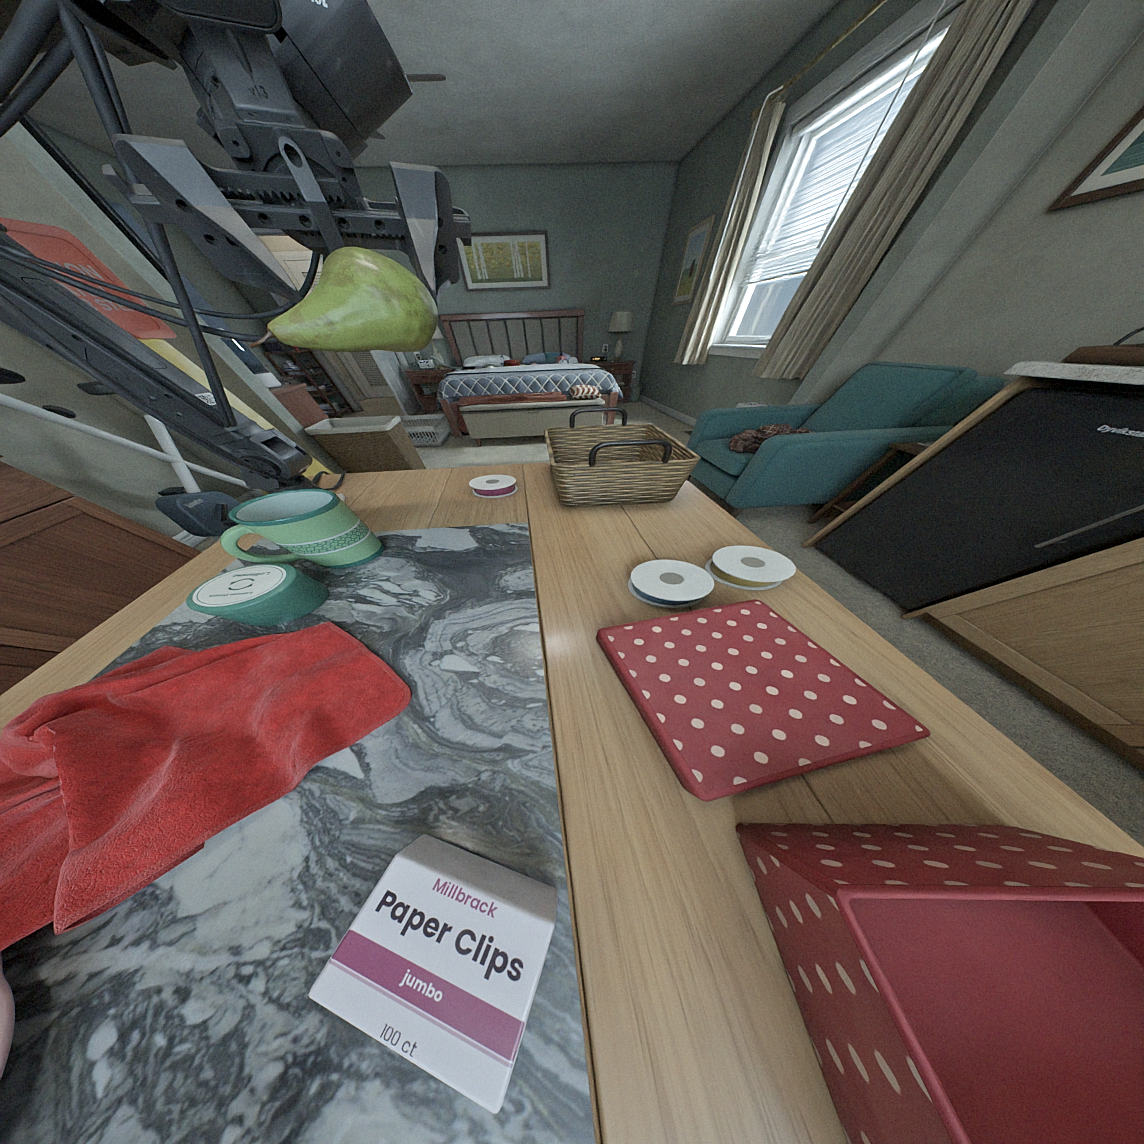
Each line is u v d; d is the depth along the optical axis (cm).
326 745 18.8
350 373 489.6
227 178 15.3
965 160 95.5
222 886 14.5
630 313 337.8
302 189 15.8
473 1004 10.3
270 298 317.8
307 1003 11.9
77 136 200.9
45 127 190.4
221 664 23.1
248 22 12.5
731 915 13.5
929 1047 10.7
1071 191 88.5
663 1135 9.8
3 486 76.2
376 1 127.9
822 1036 10.4
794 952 11.6
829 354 146.6
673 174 265.4
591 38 147.7
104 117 15.9
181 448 157.5
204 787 16.7
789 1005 11.6
